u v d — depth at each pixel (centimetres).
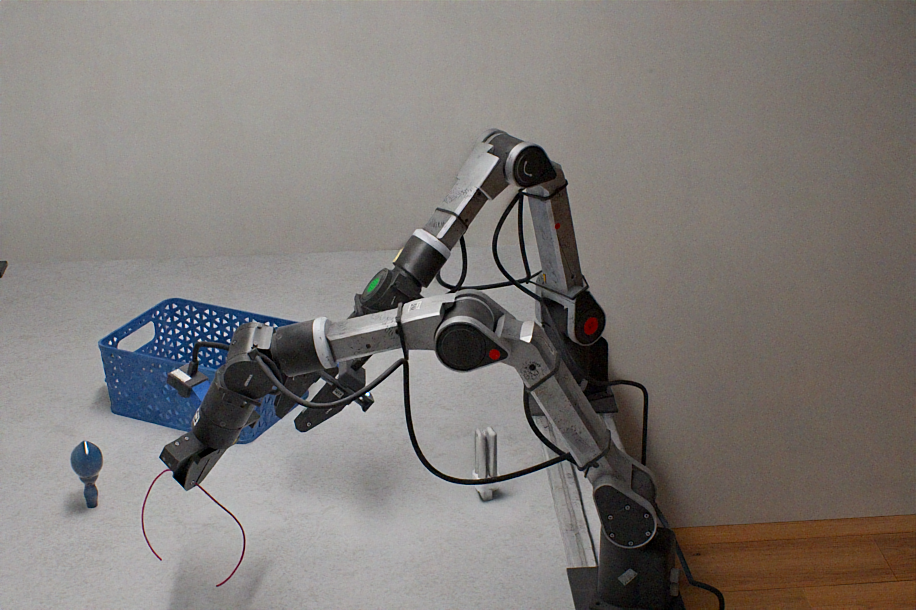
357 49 310.5
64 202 318.8
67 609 197.5
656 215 328.2
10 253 322.2
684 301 336.3
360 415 243.8
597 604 190.3
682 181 325.6
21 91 309.2
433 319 178.0
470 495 221.5
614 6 310.4
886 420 350.9
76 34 305.6
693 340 340.0
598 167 323.3
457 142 319.3
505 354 176.7
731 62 316.4
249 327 186.0
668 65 315.8
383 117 316.2
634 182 325.1
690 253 332.0
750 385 345.2
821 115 322.0
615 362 340.9
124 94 310.9
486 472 218.4
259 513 218.0
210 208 321.3
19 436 239.1
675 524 357.9
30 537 213.0
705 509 356.8
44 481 226.7
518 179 216.8
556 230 226.4
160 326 255.8
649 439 348.8
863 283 337.4
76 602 198.9
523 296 284.1
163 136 314.8
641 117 319.7
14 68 307.4
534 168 217.6
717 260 333.1
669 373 342.7
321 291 287.7
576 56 313.9
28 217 319.5
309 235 325.0
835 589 334.4
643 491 185.2
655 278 333.8
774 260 333.9
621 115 319.3
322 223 324.1
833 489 357.0
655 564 186.1
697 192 326.8
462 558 207.0
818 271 335.6
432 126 317.6
